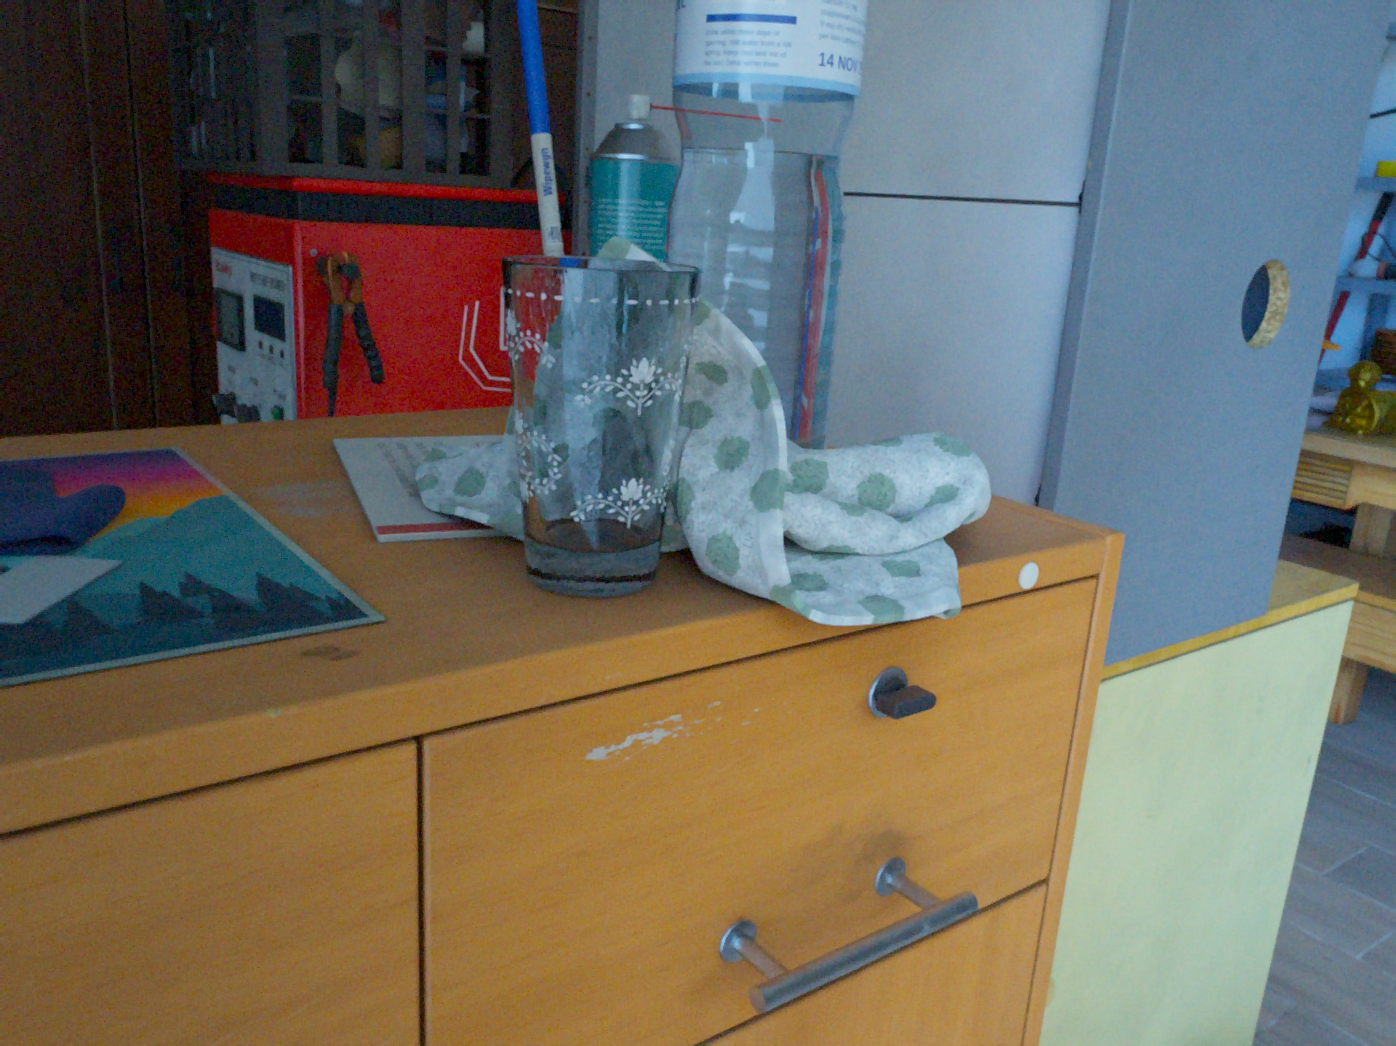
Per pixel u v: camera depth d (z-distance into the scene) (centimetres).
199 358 206.4
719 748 47.1
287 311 132.5
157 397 203.1
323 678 37.6
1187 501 103.4
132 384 200.1
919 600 48.4
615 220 79.7
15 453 63.8
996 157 94.4
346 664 38.7
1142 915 121.6
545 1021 45.3
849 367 110.9
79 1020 34.0
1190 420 100.2
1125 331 91.0
